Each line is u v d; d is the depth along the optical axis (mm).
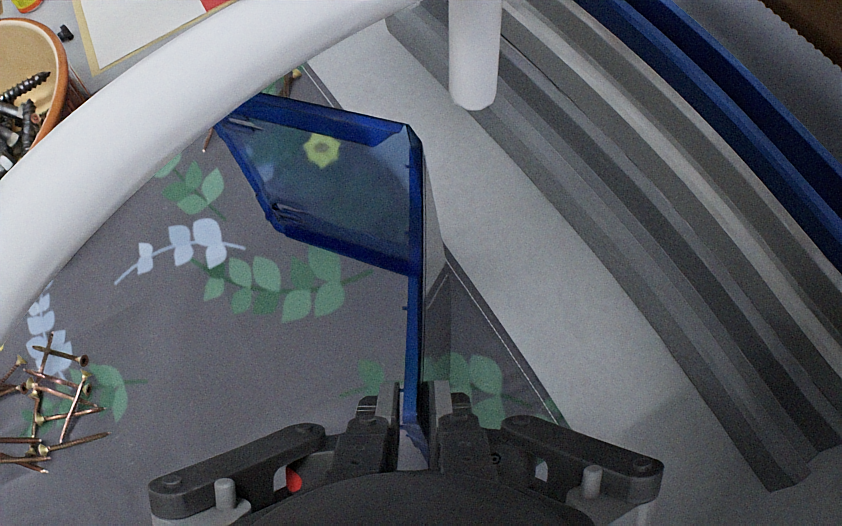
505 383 315
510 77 399
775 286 247
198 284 417
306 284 391
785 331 245
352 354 356
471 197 385
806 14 118
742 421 226
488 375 321
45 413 398
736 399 229
